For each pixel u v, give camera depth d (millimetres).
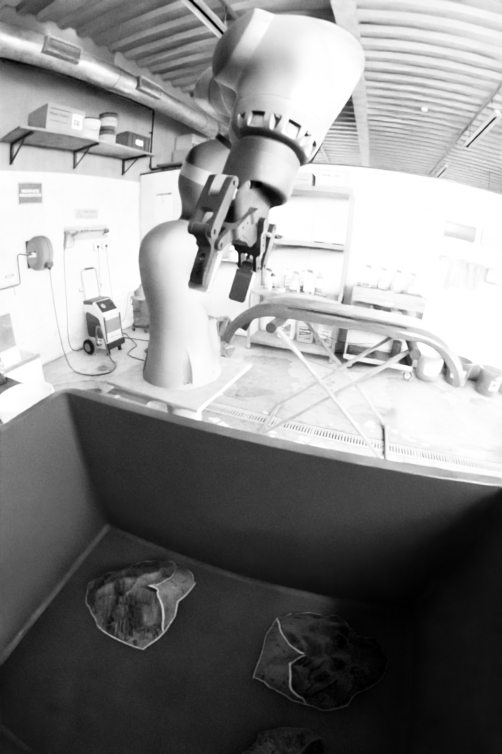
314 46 185
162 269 693
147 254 682
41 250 2167
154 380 831
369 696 177
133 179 3325
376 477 198
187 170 588
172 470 253
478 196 2339
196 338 823
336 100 233
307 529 238
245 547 273
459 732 89
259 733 149
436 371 2915
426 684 158
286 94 211
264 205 294
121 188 3194
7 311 2266
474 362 3051
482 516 186
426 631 206
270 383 2748
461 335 2996
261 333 3649
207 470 239
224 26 1571
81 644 200
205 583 289
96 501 316
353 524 222
